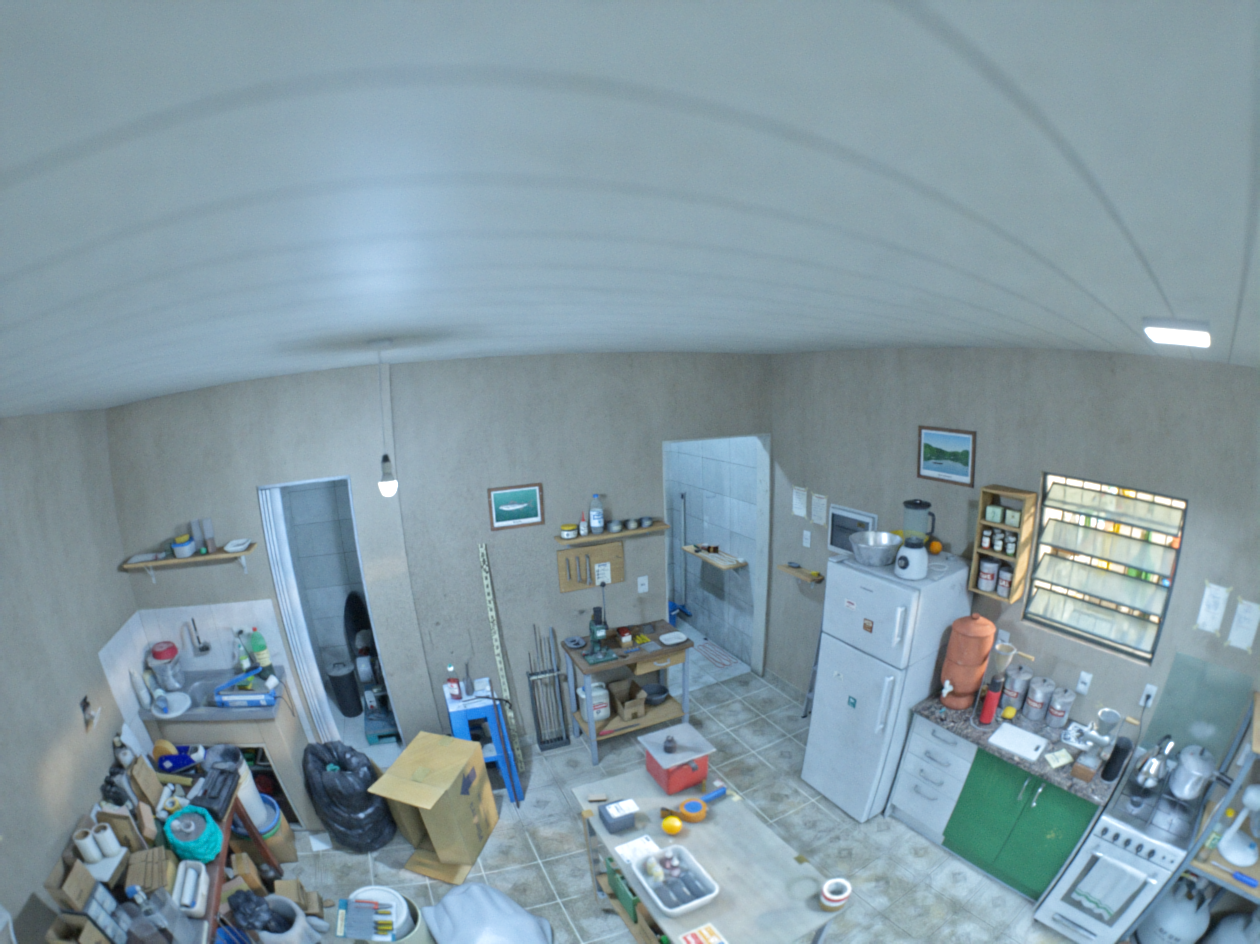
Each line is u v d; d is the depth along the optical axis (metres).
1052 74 0.170
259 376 2.295
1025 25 0.136
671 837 1.777
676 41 0.242
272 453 2.509
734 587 4.759
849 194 0.509
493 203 0.537
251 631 2.539
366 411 2.724
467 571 3.226
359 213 0.488
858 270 0.909
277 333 1.159
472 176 0.449
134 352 0.843
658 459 3.674
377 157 0.361
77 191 0.174
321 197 0.414
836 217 0.601
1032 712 1.943
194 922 0.834
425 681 3.073
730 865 1.594
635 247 0.792
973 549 2.508
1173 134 0.151
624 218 0.637
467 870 2.286
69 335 0.490
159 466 2.167
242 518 2.466
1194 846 0.683
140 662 2.003
